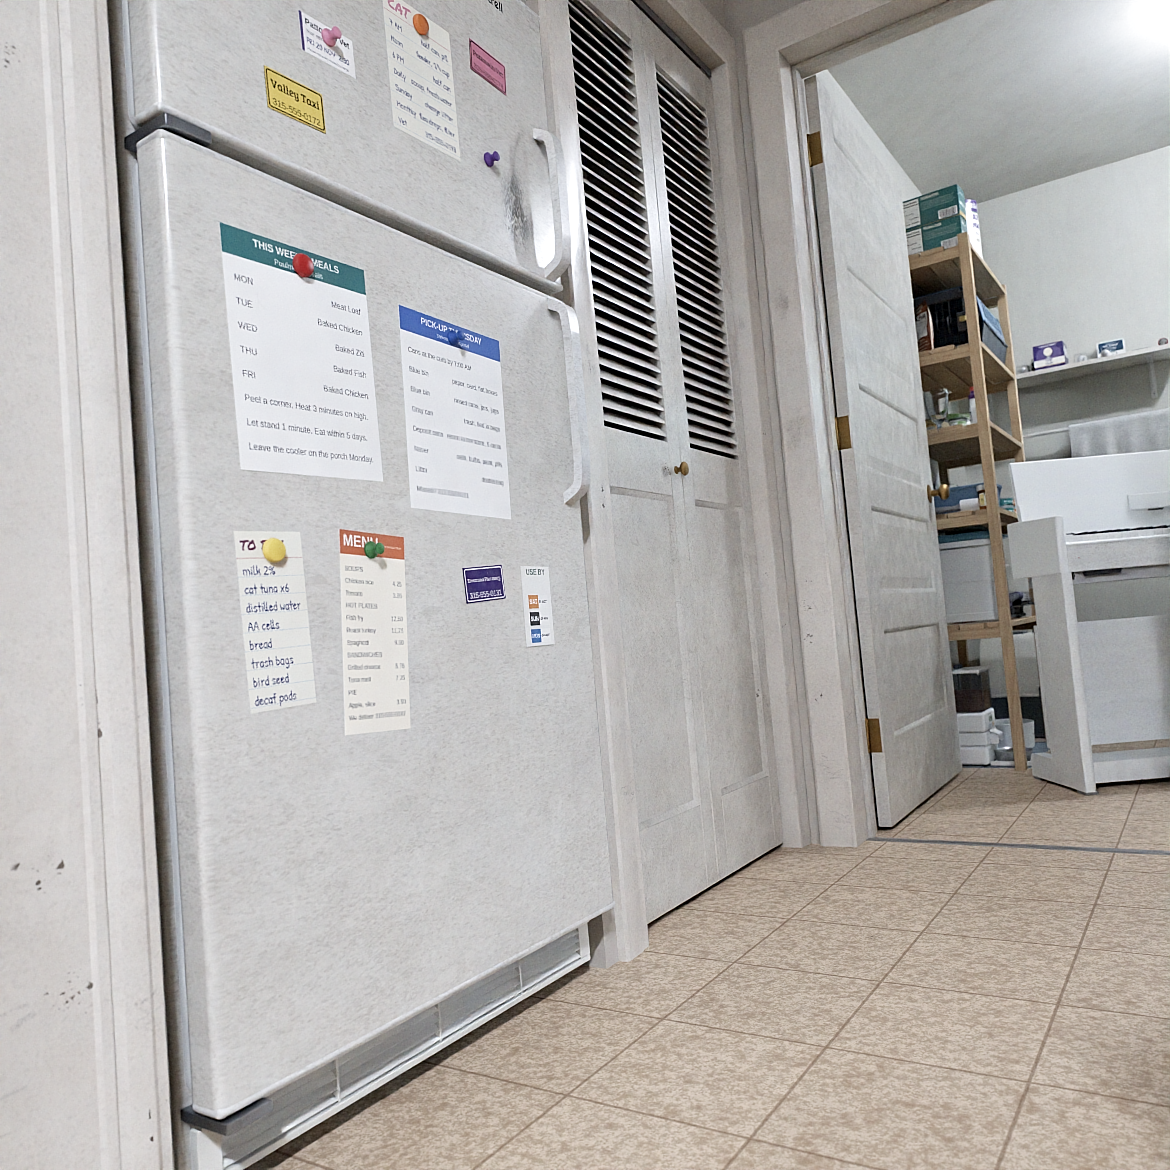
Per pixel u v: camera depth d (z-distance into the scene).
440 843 1.255
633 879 1.703
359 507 1.196
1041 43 3.251
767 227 2.458
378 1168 1.064
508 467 1.462
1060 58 3.351
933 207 3.385
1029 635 4.035
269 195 1.127
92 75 0.979
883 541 2.675
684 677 2.055
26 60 0.938
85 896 0.903
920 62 3.301
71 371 0.937
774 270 2.448
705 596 2.187
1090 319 4.250
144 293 1.045
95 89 0.980
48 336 0.928
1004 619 3.207
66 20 0.968
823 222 2.557
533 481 1.513
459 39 1.469
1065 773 2.819
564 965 1.542
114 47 1.062
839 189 2.674
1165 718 2.907
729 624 2.279
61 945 0.880
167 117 1.017
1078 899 1.794
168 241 1.011
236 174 1.090
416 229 1.356
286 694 1.074
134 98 1.040
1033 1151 0.991
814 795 2.406
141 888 0.934
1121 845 2.149
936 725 2.968
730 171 2.482
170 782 1.015
